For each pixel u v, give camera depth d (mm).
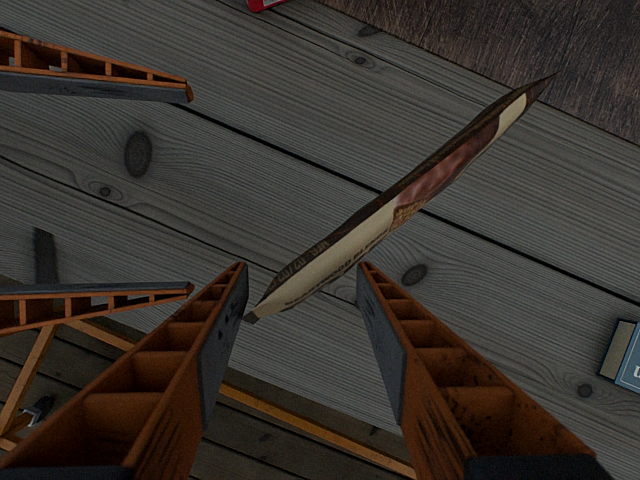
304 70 352
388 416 350
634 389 339
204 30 348
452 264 356
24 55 136
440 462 64
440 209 356
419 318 108
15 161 338
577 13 363
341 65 354
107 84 142
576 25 363
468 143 159
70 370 1107
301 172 350
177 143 345
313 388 347
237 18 350
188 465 77
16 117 338
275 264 347
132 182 342
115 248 341
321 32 353
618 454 360
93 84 142
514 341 357
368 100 354
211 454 1122
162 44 346
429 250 355
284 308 149
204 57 348
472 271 356
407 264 353
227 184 347
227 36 349
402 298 119
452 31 356
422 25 355
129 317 340
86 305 155
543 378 358
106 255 340
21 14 340
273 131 349
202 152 346
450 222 366
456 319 355
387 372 100
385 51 356
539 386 358
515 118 170
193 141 346
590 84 362
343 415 1144
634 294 364
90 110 342
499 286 357
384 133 355
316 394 347
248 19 350
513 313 358
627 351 340
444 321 354
